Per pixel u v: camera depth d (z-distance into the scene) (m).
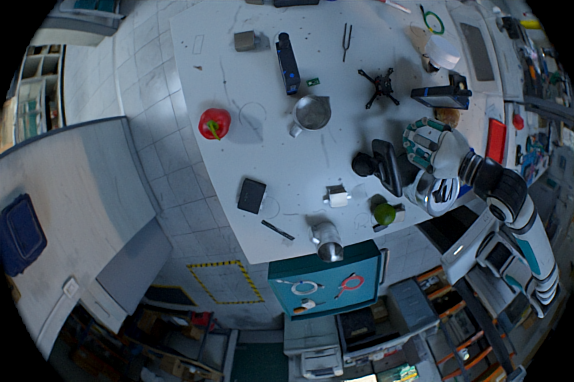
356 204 0.540
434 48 0.267
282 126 0.450
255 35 0.352
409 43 0.343
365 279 0.707
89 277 0.539
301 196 0.526
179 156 1.263
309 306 0.736
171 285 1.913
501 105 0.371
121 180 1.031
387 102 0.421
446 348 1.101
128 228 1.019
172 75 1.011
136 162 1.217
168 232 1.551
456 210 0.750
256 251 0.606
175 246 1.621
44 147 0.308
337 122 0.446
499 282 0.328
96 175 0.781
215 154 0.474
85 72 0.795
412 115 0.431
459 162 0.220
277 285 0.704
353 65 0.385
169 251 1.558
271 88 0.411
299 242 0.592
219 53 0.366
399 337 1.206
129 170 1.132
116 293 0.770
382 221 0.487
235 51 0.367
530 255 0.096
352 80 0.402
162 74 0.997
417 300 1.521
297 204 0.536
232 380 1.480
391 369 1.156
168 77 1.013
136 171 1.216
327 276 0.686
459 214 0.719
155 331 1.955
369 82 0.402
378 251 0.631
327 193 0.524
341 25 0.339
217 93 0.410
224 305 2.025
